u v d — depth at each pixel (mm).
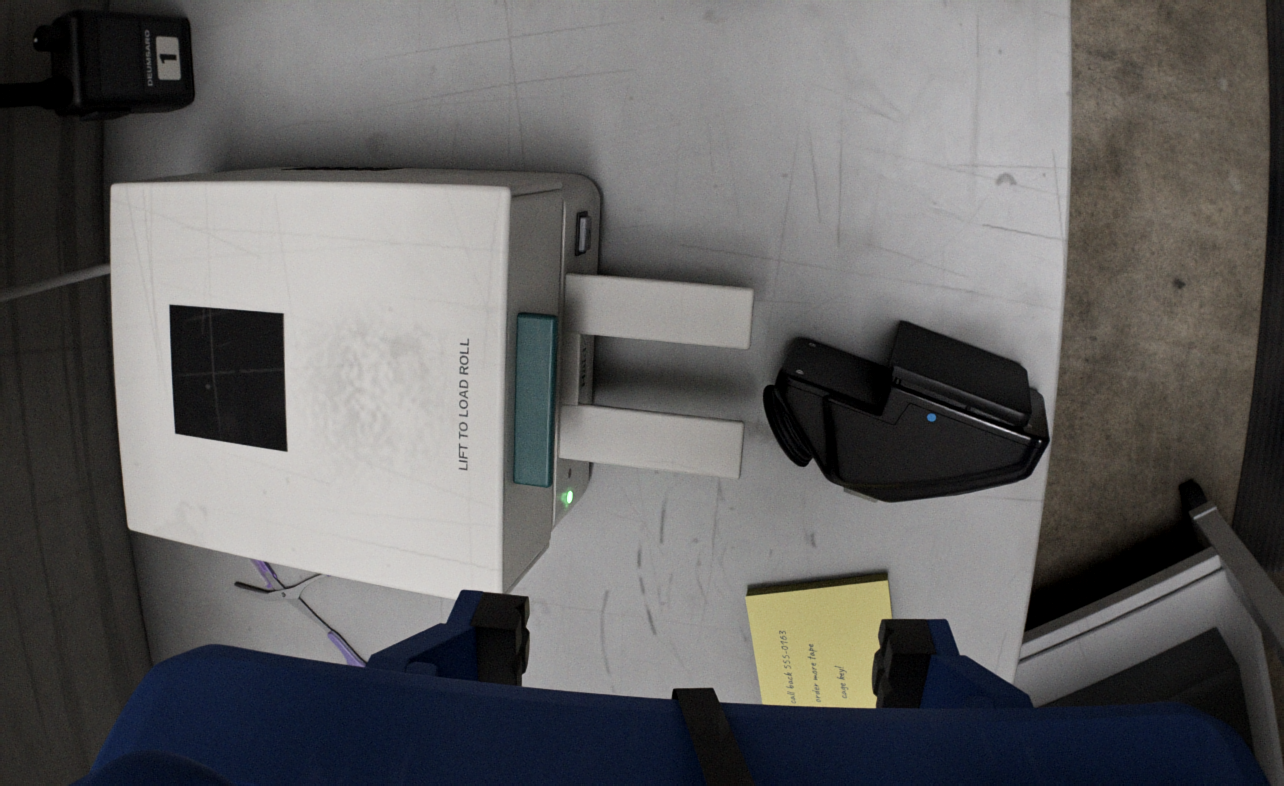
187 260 433
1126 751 155
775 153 509
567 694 174
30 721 550
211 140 578
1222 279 1144
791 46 495
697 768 155
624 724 165
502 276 401
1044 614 1293
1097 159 1154
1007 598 531
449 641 202
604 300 476
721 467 481
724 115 510
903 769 154
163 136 586
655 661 585
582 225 486
